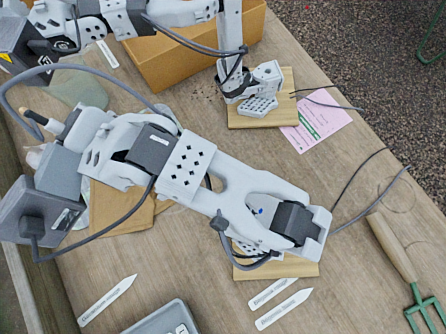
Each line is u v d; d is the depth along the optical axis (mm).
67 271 417
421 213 450
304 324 395
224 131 498
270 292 408
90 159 189
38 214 160
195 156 171
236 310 401
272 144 490
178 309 399
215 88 529
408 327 395
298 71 544
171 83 523
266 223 255
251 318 398
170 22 273
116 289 408
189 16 269
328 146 489
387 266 422
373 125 1462
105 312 399
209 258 425
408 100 1516
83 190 457
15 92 523
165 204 449
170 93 524
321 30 1679
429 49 1636
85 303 403
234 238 291
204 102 518
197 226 441
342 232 439
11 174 434
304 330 393
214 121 505
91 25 250
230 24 301
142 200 155
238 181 189
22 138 491
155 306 402
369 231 440
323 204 454
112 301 403
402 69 1586
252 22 506
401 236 438
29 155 432
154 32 274
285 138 494
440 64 1599
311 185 465
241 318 397
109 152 176
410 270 390
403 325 396
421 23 1704
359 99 1515
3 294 1179
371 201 456
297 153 485
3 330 1134
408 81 1558
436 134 1446
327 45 1641
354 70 1581
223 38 332
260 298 405
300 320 397
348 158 482
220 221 175
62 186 171
